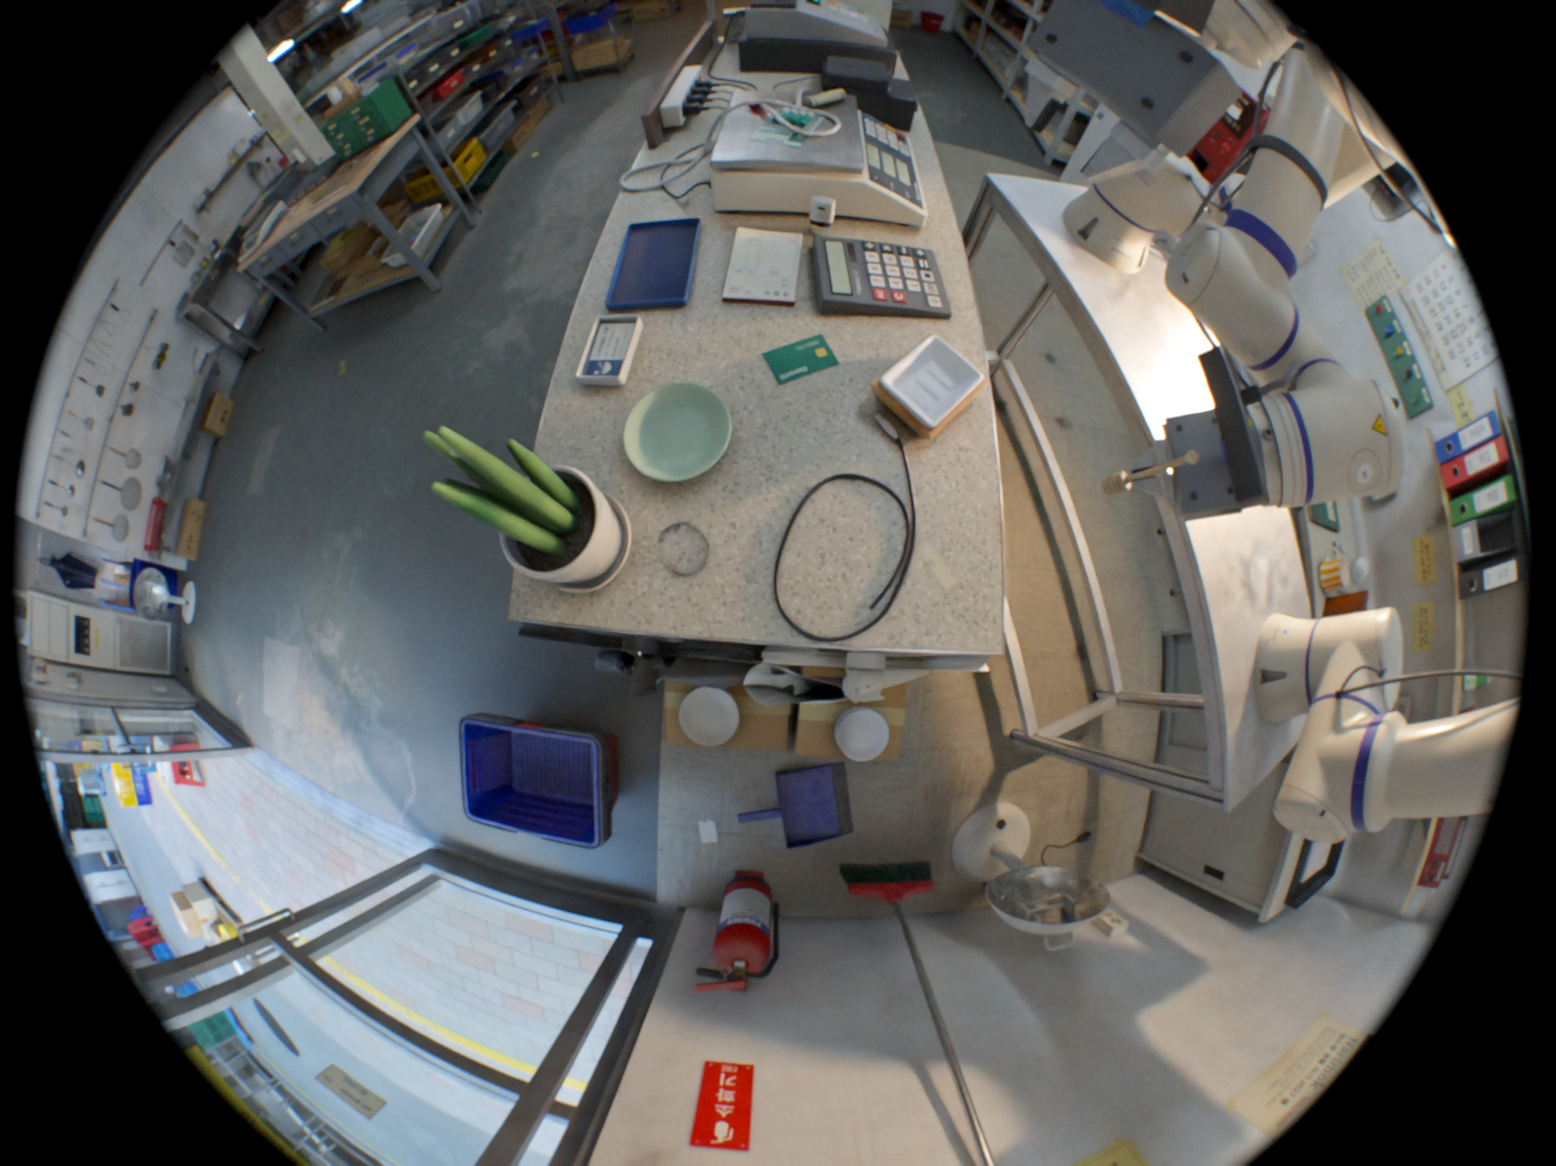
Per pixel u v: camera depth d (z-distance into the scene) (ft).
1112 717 4.472
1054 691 4.544
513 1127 0.957
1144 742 4.402
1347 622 1.052
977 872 4.097
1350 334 1.755
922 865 4.243
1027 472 4.952
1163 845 3.713
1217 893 2.547
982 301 5.369
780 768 4.465
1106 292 2.008
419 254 4.922
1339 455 0.533
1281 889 1.732
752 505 1.767
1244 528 1.770
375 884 2.953
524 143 6.349
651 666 2.101
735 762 4.478
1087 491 4.917
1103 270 2.042
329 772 4.355
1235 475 0.719
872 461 1.793
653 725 4.541
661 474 1.704
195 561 4.929
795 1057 2.041
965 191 5.819
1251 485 0.678
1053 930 2.504
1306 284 2.214
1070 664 4.588
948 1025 2.257
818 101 1.698
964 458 1.796
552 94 6.868
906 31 7.671
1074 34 0.250
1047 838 4.258
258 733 4.391
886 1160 1.006
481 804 3.670
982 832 4.169
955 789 4.397
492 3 2.667
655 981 2.891
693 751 4.497
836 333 1.894
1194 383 1.918
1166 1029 1.336
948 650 1.674
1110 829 4.233
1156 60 0.181
